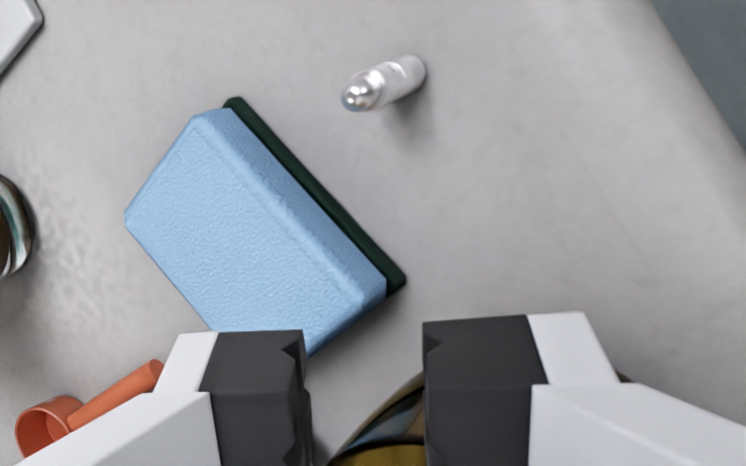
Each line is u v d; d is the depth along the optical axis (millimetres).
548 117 223
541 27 217
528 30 219
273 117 279
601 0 211
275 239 263
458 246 253
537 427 72
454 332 82
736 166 210
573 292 236
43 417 433
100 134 337
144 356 371
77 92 337
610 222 223
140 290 356
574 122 220
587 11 212
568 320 79
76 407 410
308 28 259
